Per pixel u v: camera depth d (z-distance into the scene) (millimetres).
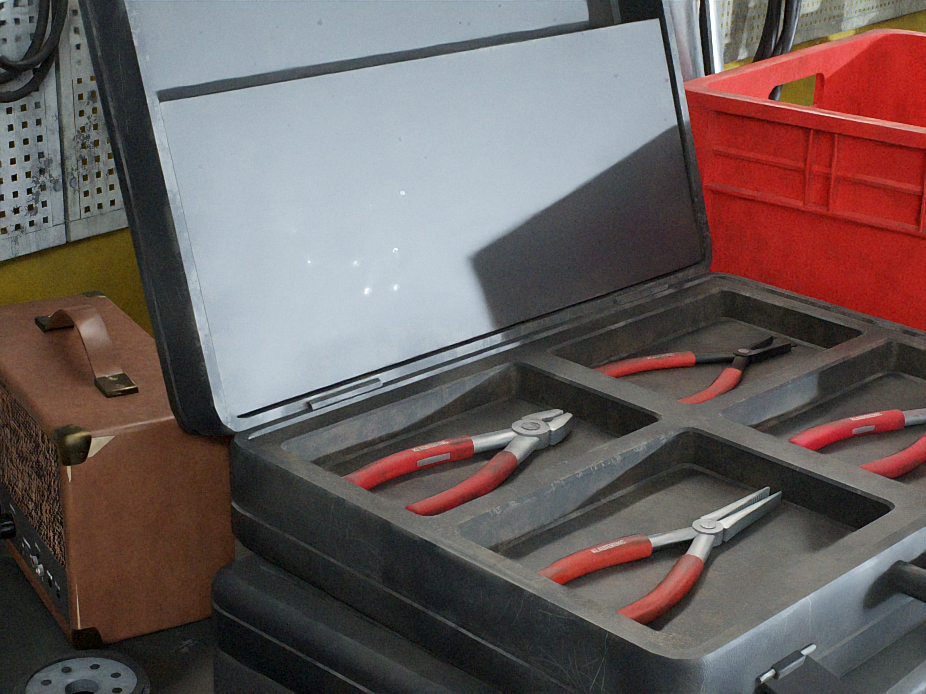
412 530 905
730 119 1375
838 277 1351
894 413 1116
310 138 1071
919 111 1666
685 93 1383
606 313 1243
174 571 1135
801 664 850
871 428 1108
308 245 1067
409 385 1105
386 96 1116
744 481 1032
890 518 939
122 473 1090
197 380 1013
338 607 972
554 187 1224
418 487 1021
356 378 1092
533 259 1206
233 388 1024
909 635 960
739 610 839
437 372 1126
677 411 1075
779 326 1283
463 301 1158
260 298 1040
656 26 1308
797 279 1375
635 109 1288
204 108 1016
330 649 943
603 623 818
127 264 1451
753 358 1226
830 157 1327
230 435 1124
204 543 1140
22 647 1145
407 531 904
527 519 960
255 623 984
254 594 988
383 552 921
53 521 1122
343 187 1088
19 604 1199
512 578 858
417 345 1128
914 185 1284
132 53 981
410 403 1086
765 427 1118
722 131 1383
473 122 1170
